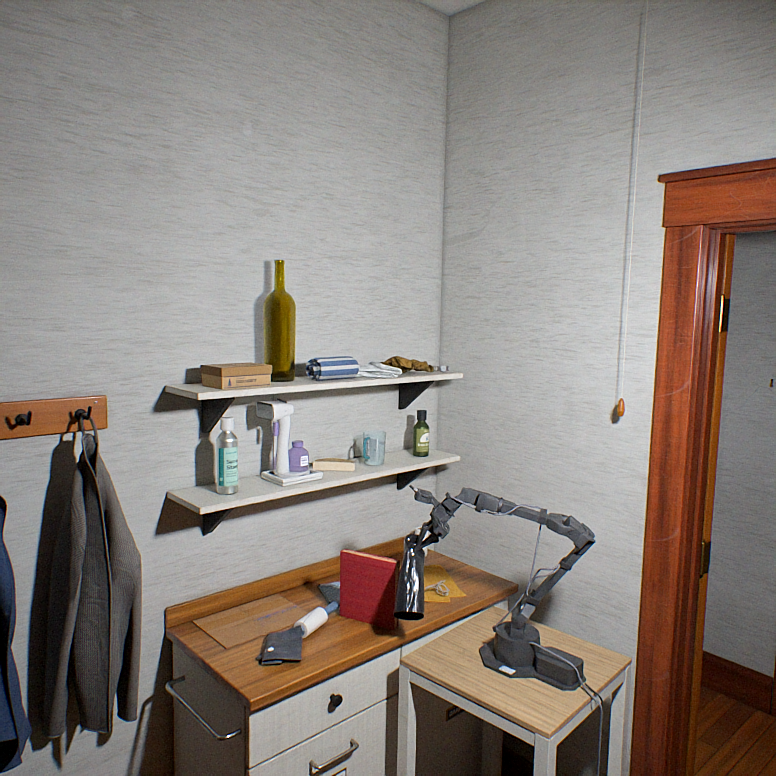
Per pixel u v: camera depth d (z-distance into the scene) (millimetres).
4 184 1581
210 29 1881
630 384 2054
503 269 2385
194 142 1882
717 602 3214
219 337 1994
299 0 2063
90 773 1867
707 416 1948
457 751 2237
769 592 3040
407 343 2523
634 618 2098
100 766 1885
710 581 3232
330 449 2324
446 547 2689
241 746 1687
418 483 2642
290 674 1729
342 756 1830
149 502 1900
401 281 2470
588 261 2133
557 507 2282
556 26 2165
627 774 2154
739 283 3045
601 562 2170
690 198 1865
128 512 1862
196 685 1863
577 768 2294
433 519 1912
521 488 2390
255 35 1975
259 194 2036
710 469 2042
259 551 2168
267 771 1708
